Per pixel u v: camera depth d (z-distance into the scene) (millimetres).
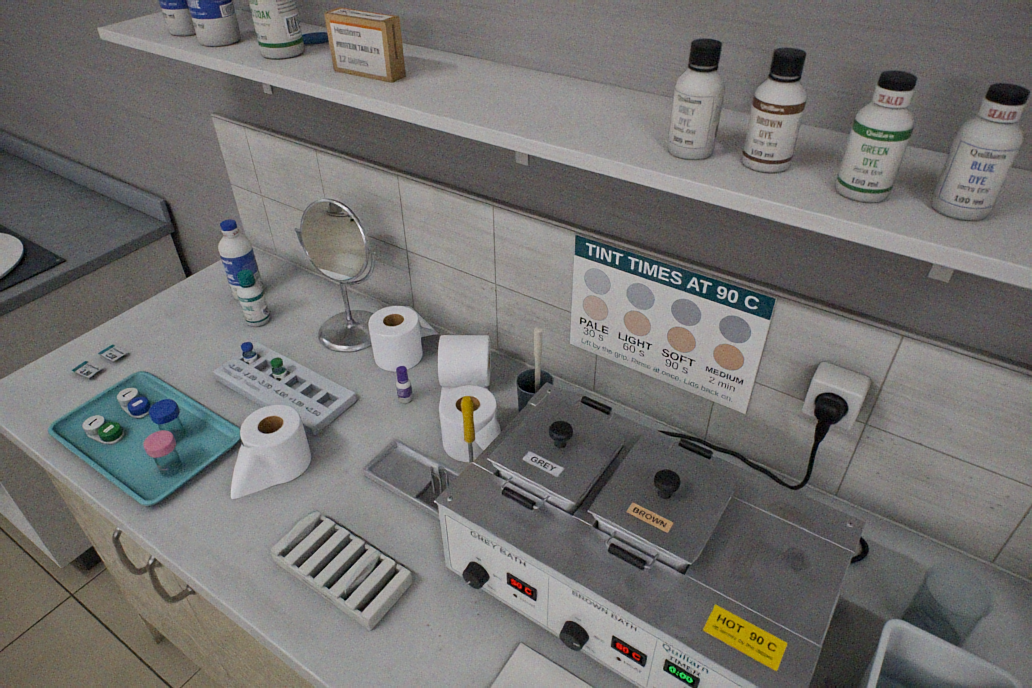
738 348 982
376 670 836
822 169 698
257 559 958
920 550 953
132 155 1730
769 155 679
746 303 937
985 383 813
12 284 1543
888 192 639
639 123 797
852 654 842
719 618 721
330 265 1249
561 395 985
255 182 1461
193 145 1545
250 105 1352
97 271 1661
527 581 819
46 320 1601
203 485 1061
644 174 708
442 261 1252
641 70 865
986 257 569
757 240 895
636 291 1033
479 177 1111
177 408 1103
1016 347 784
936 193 623
